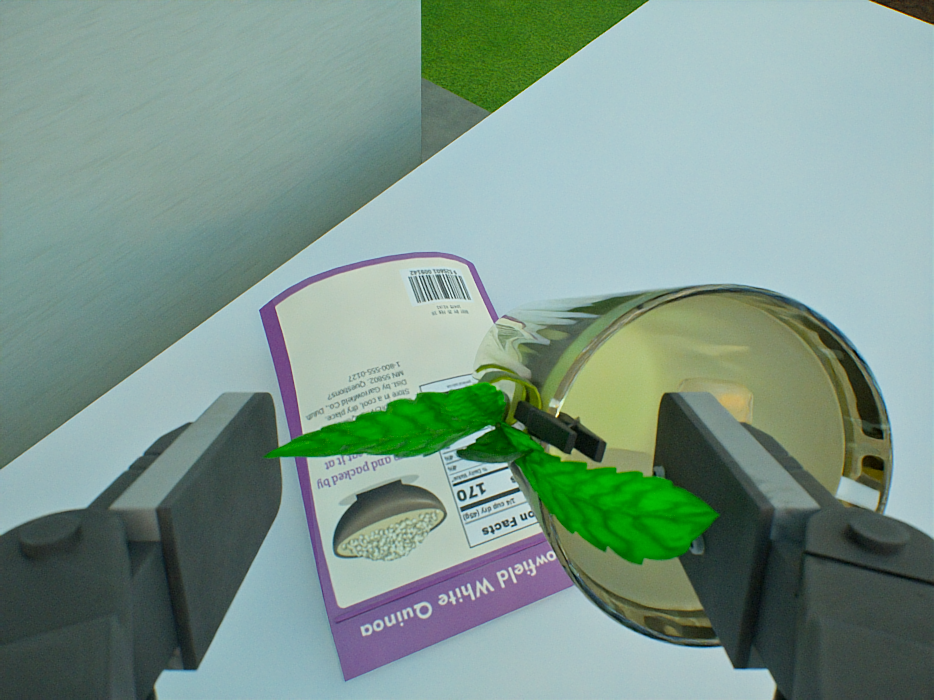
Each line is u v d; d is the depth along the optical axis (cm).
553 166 51.3
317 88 50.4
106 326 46.0
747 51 63.5
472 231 46.5
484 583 31.5
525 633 31.0
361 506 31.6
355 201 62.9
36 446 34.9
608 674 30.2
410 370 33.9
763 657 7.1
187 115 42.1
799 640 5.2
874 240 48.8
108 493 7.8
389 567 30.9
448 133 186.2
